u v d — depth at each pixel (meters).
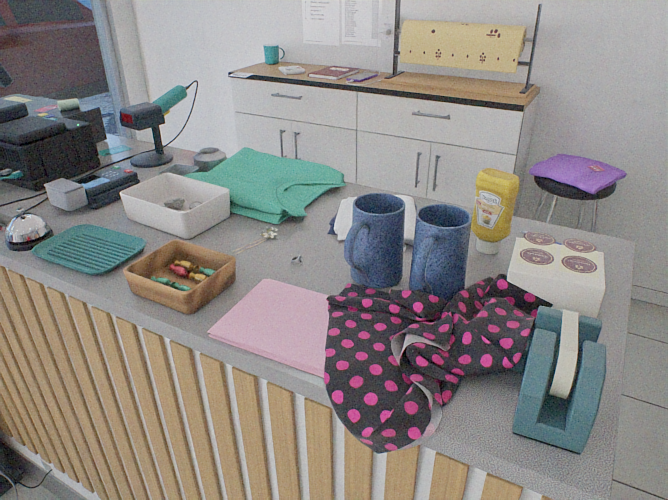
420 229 0.742
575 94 2.091
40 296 0.924
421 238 0.746
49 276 0.870
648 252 2.223
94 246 0.943
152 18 3.007
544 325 0.648
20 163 1.145
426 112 2.091
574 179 1.928
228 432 0.802
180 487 1.017
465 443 0.560
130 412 0.953
